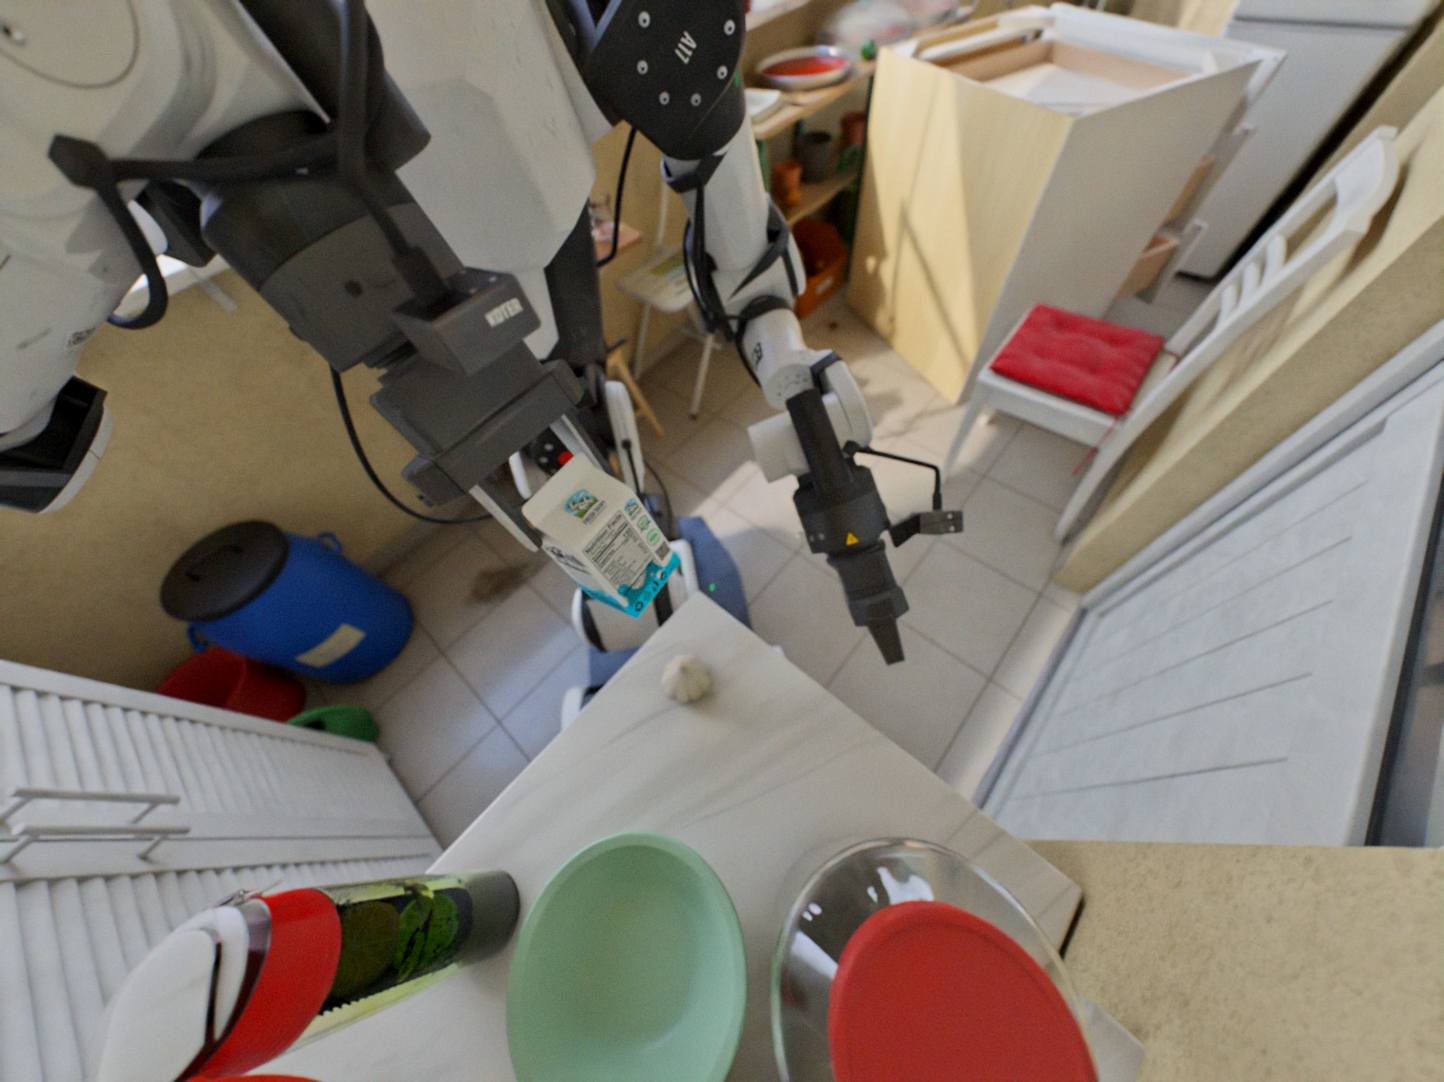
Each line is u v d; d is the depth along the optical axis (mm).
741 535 1627
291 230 195
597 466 332
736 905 403
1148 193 1395
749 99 1552
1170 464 1012
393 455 1518
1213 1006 247
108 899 543
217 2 175
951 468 1605
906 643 1372
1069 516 1408
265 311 1121
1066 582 1405
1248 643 657
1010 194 1323
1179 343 1234
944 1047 177
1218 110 1263
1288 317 912
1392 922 203
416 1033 379
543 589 1590
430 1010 386
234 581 1111
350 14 152
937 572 1482
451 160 327
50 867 523
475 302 183
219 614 1084
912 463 455
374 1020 386
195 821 699
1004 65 1662
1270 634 628
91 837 577
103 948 508
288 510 1376
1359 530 577
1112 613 1220
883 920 199
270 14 182
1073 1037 174
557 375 288
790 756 460
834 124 2242
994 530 1542
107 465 1060
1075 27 1513
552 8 330
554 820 450
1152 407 1066
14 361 215
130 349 997
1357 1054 187
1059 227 1358
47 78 153
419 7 285
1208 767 577
